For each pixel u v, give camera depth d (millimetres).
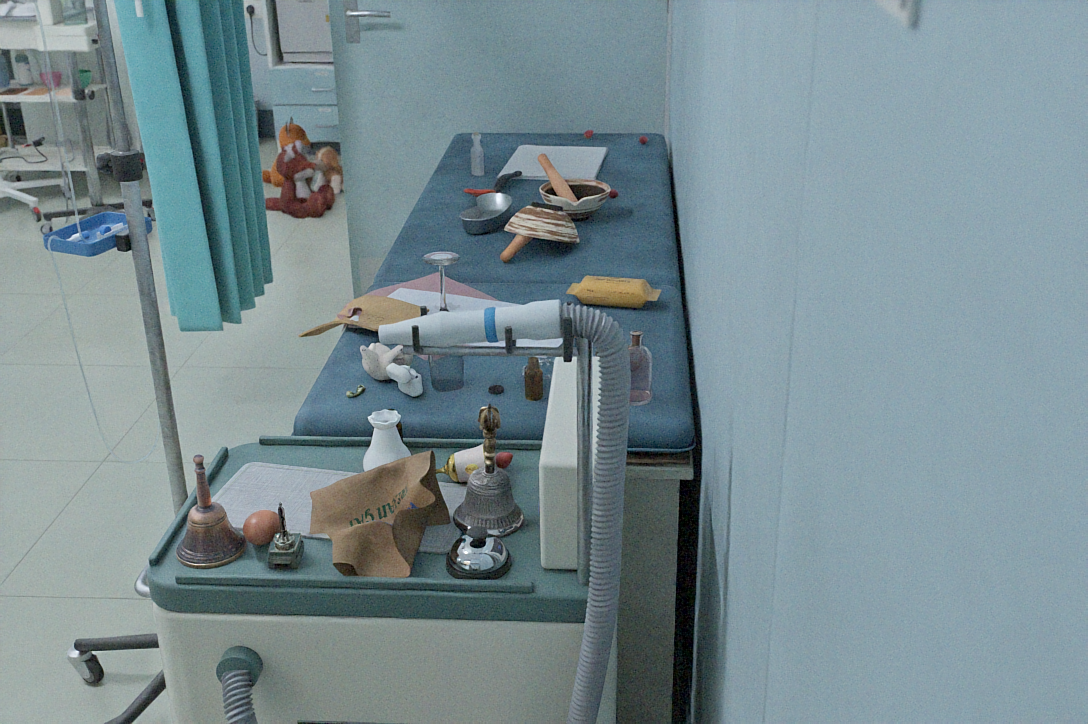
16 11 5029
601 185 2750
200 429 3349
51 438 3314
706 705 1668
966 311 417
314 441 1763
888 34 551
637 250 2526
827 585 693
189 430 3344
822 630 708
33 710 2302
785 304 892
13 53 5569
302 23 5809
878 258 564
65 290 4361
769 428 979
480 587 1424
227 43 3138
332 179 5430
